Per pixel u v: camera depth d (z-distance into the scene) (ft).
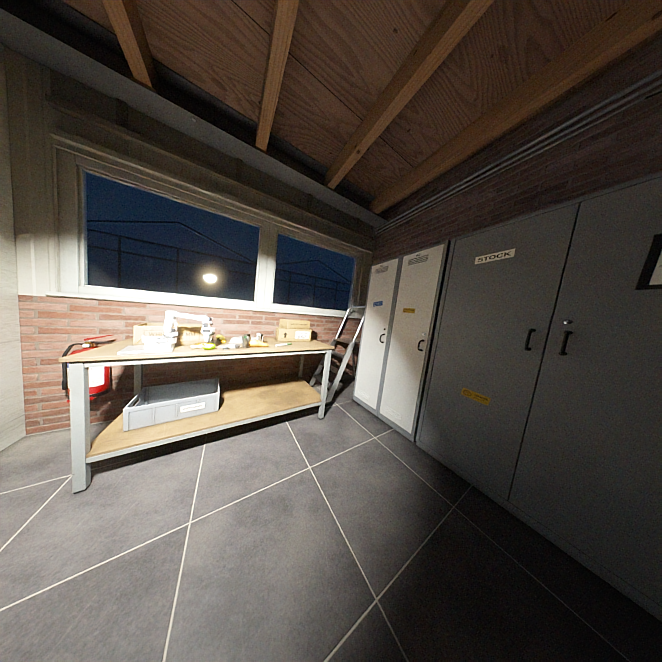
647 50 2.543
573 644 1.468
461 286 3.144
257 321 5.199
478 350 2.881
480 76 2.994
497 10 2.363
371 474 2.955
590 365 1.986
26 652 1.279
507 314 2.603
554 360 2.207
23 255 2.994
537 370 2.323
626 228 1.847
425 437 3.556
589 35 2.469
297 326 4.766
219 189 4.284
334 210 5.996
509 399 2.537
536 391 2.321
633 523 1.735
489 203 4.037
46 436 3.287
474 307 2.959
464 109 3.463
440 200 5.001
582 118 2.993
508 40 2.601
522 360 2.446
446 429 3.230
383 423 4.453
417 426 3.801
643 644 1.491
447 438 3.208
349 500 2.507
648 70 2.527
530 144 3.392
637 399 1.750
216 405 3.538
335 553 1.932
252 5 2.454
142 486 2.503
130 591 1.582
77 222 3.310
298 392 4.718
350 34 2.646
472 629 1.507
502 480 2.555
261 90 3.386
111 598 1.538
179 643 1.353
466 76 3.005
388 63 2.917
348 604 1.593
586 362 2.010
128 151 3.449
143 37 2.732
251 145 3.976
